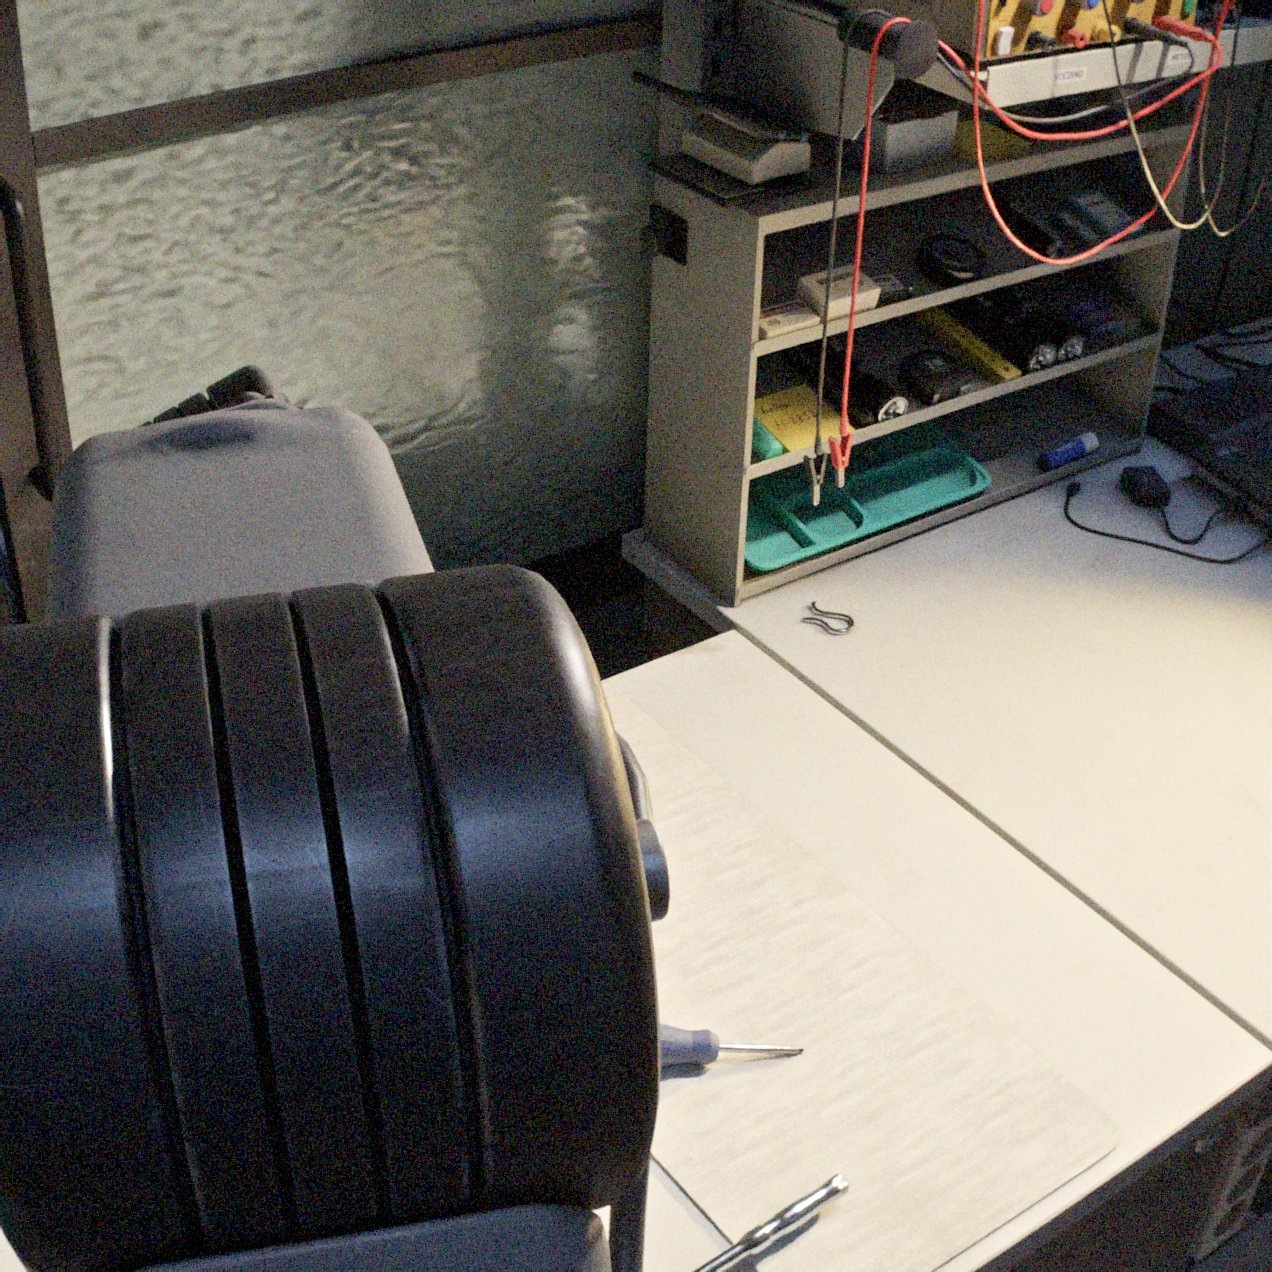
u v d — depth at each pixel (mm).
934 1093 1159
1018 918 1303
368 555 293
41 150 1269
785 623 1616
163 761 220
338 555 293
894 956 1265
